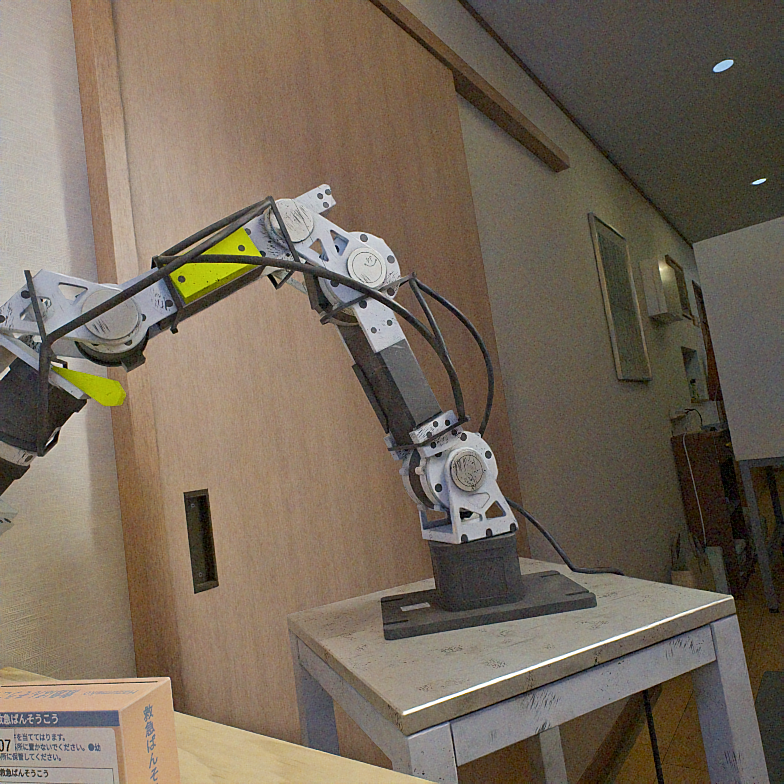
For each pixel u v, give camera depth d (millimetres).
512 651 476
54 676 619
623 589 603
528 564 777
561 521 1771
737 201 4111
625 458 2416
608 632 488
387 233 1198
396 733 407
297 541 863
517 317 1771
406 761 395
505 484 1424
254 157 929
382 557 1011
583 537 1892
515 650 477
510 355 1683
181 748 346
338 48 1172
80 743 217
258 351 866
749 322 2741
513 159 1975
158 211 770
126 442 685
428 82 1466
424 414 580
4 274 648
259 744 337
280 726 783
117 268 696
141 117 774
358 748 889
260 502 821
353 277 564
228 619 748
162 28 827
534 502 1642
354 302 570
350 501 970
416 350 1210
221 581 750
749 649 2354
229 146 890
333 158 1096
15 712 227
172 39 838
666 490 2876
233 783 299
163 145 794
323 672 575
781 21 2193
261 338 875
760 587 3100
